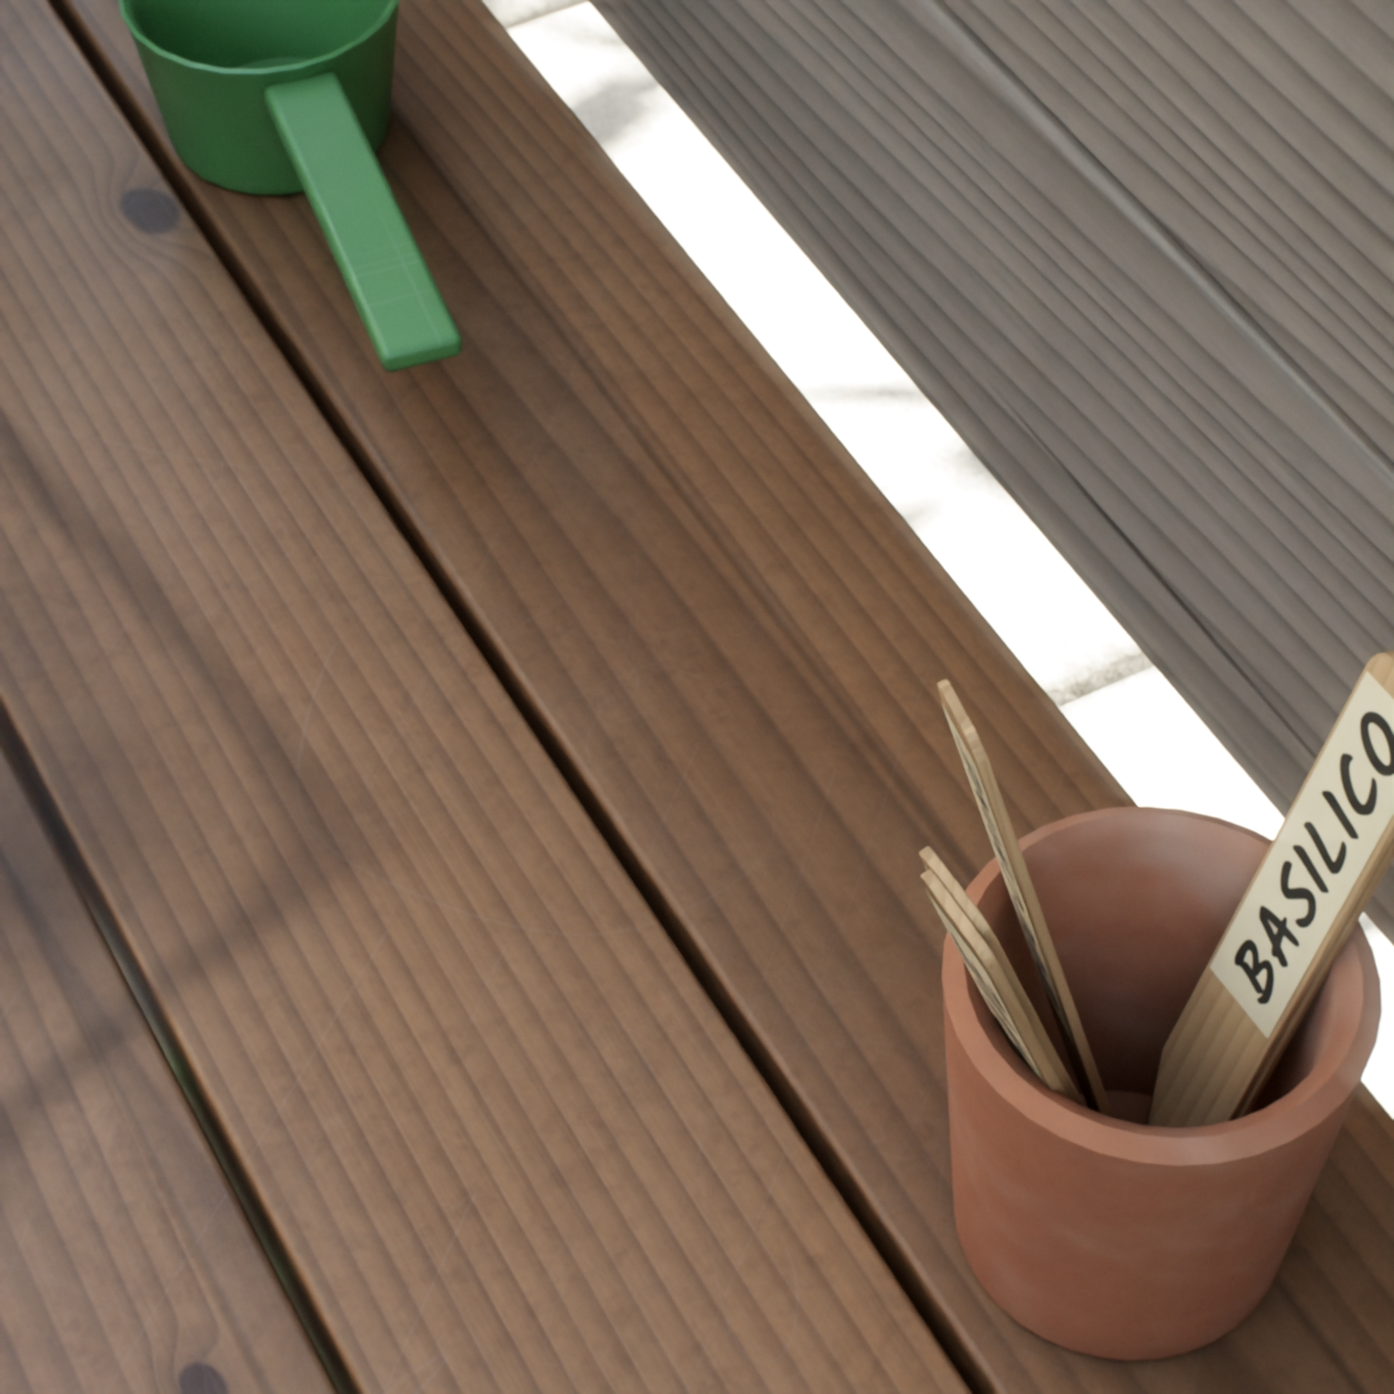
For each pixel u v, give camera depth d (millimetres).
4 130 769
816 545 675
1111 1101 572
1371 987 504
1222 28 535
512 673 653
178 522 680
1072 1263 518
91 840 622
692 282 732
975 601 1209
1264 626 601
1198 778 1151
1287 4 515
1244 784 1149
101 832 623
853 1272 557
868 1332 549
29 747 639
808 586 667
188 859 619
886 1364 545
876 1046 589
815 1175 570
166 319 724
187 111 733
